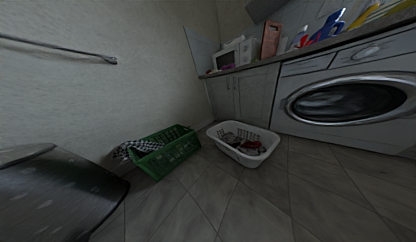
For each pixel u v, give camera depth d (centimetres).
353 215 42.5
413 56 46.0
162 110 84.2
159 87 78.7
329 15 78.3
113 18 58.3
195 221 43.4
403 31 44.9
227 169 62.7
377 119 54.7
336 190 48.8
